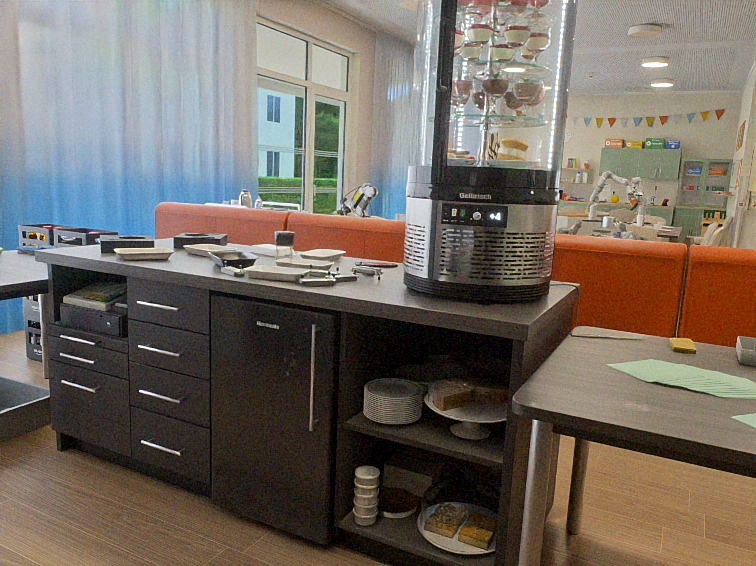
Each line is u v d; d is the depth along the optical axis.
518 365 1.613
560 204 13.761
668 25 7.767
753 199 9.792
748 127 9.399
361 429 1.907
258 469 2.070
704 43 8.627
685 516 2.345
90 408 2.468
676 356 1.810
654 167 13.019
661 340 1.993
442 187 1.770
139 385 2.313
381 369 2.133
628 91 13.251
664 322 2.752
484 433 1.876
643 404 1.396
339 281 2.050
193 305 2.126
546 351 1.883
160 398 2.207
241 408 2.067
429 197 1.803
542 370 1.615
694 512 2.377
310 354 1.903
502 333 1.598
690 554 2.101
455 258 1.976
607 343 1.924
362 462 2.089
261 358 1.996
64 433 2.572
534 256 1.895
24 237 3.739
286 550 2.021
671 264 2.705
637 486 2.563
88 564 1.904
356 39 8.237
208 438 2.182
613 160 13.374
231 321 2.034
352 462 2.021
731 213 10.596
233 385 2.070
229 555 1.981
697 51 9.142
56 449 2.655
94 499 2.274
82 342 2.365
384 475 2.225
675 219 12.863
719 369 1.698
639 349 1.870
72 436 2.549
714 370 1.686
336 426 1.943
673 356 1.809
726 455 1.183
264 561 1.959
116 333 2.363
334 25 7.728
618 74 11.309
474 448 1.790
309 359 1.907
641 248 2.759
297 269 2.116
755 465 1.162
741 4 6.762
